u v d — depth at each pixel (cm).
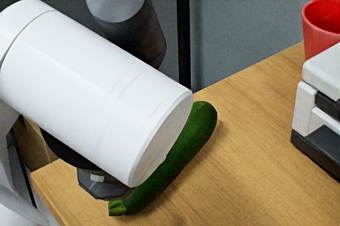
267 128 77.8
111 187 51.1
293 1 122.2
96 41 33.1
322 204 67.7
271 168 72.4
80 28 33.8
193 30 162.4
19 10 33.3
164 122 31.0
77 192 70.9
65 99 31.6
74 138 32.3
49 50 32.1
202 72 168.1
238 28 143.8
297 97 69.3
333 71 64.6
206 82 168.6
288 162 73.0
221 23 149.2
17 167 188.2
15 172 186.6
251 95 83.0
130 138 30.6
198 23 158.6
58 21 33.5
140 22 33.2
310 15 84.0
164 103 30.9
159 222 67.0
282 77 85.7
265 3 130.6
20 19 33.0
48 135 39.7
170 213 67.9
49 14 33.8
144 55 38.0
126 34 33.9
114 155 31.3
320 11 84.9
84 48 32.3
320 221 65.9
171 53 179.1
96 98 31.1
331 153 63.6
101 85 31.3
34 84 32.1
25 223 31.7
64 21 33.7
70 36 32.8
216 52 157.2
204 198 69.4
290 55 89.7
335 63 65.7
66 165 74.4
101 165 32.6
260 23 135.4
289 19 125.9
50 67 31.8
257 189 70.0
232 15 143.5
